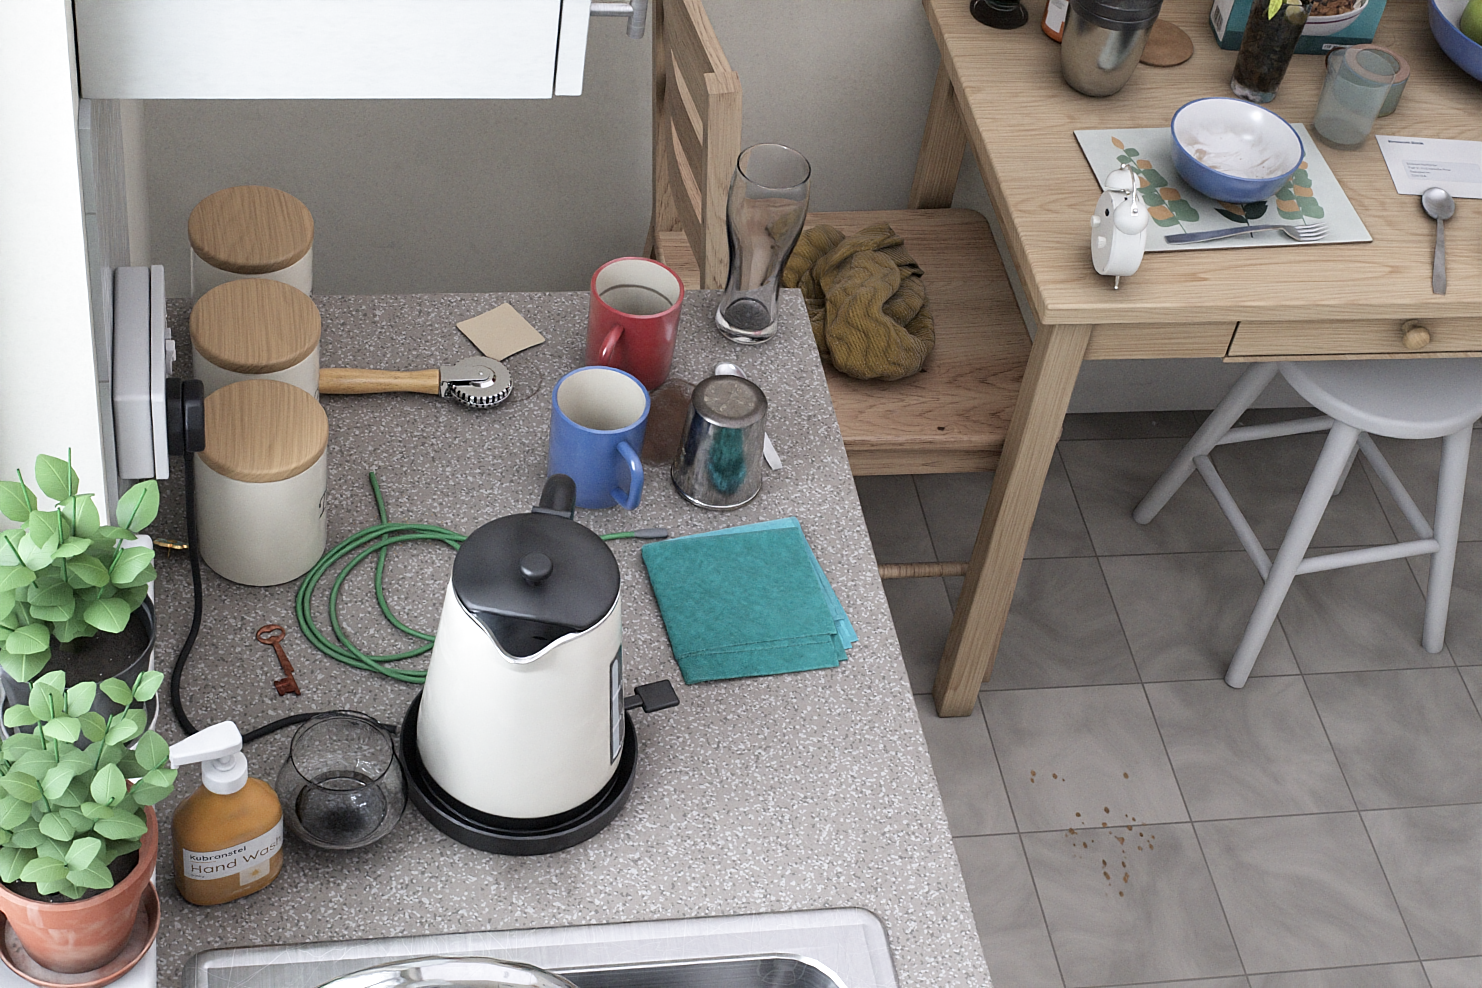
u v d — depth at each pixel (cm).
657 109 288.5
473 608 168.1
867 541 207.5
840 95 308.5
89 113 152.7
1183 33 296.0
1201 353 272.2
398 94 157.4
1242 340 271.8
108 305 169.7
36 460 158.0
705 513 207.5
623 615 198.2
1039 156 275.6
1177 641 327.2
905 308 287.5
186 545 196.0
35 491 169.5
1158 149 278.6
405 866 178.4
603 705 175.4
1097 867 298.9
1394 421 295.9
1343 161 282.4
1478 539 348.5
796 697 194.4
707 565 201.6
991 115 280.0
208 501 190.2
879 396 286.4
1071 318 259.1
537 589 169.2
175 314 216.5
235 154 299.7
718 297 227.2
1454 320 275.1
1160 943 292.1
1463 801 313.7
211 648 190.4
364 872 177.6
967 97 282.2
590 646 169.9
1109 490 346.0
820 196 320.3
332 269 315.7
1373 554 316.3
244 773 166.5
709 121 244.0
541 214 314.7
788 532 205.1
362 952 172.4
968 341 295.3
